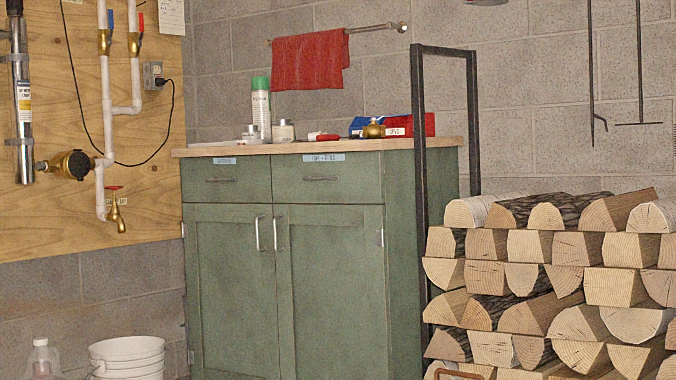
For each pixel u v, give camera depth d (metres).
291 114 3.159
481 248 2.249
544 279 2.179
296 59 3.019
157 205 3.272
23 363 2.855
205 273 2.877
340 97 3.018
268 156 2.663
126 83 3.160
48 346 2.929
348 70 2.990
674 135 2.345
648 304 2.036
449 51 2.489
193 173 2.870
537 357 2.144
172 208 3.330
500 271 2.213
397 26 2.811
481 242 2.248
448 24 2.741
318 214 2.558
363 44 2.944
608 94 2.444
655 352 2.043
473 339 2.256
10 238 2.796
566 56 2.511
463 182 2.743
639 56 2.323
